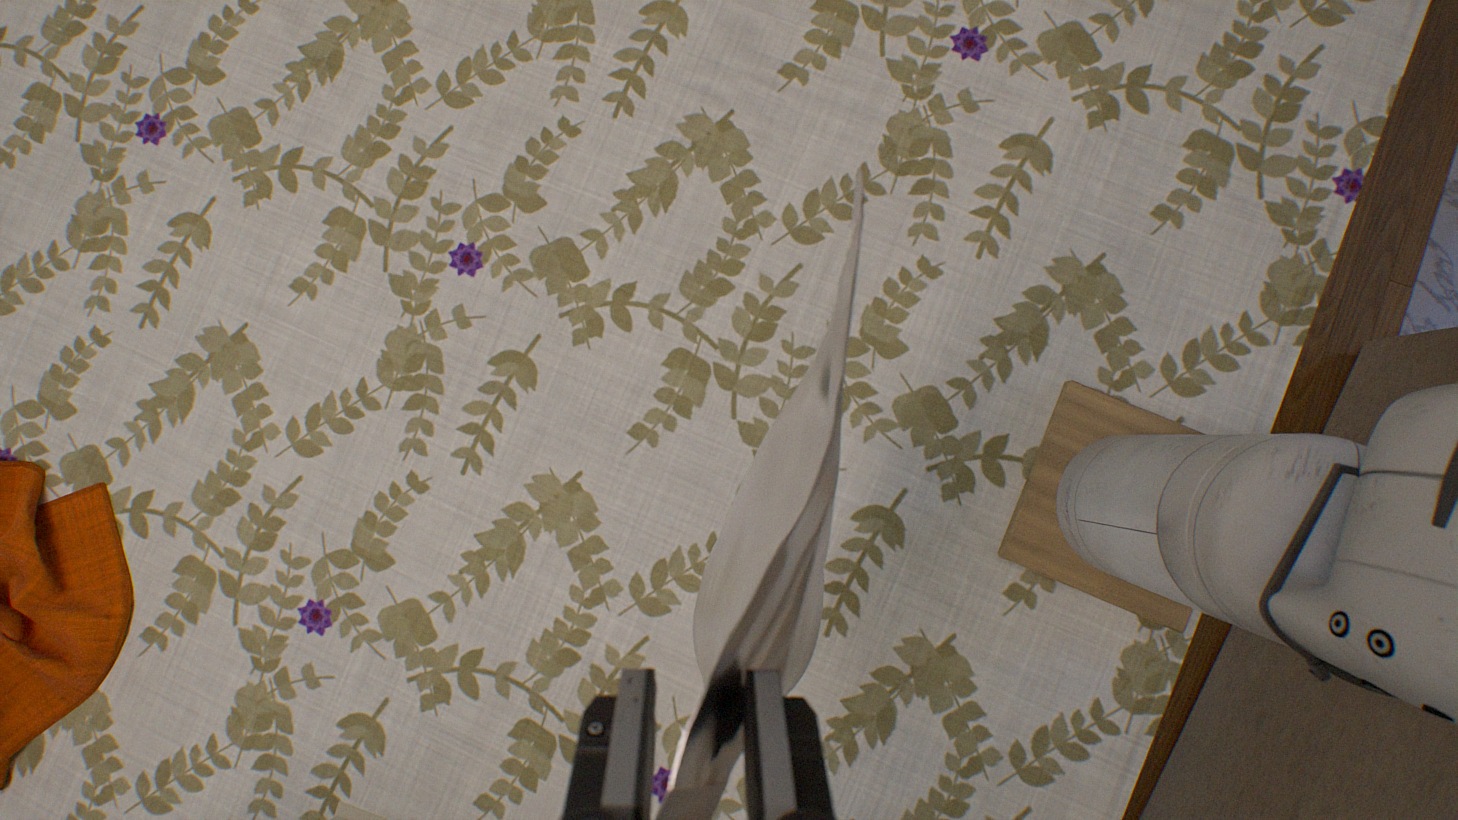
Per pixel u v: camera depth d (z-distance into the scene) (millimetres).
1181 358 548
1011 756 537
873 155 575
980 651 544
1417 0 553
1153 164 559
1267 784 975
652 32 594
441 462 583
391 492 584
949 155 571
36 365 613
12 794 589
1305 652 292
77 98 628
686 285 578
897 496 556
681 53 592
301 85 613
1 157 629
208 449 597
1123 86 565
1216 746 1091
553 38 600
